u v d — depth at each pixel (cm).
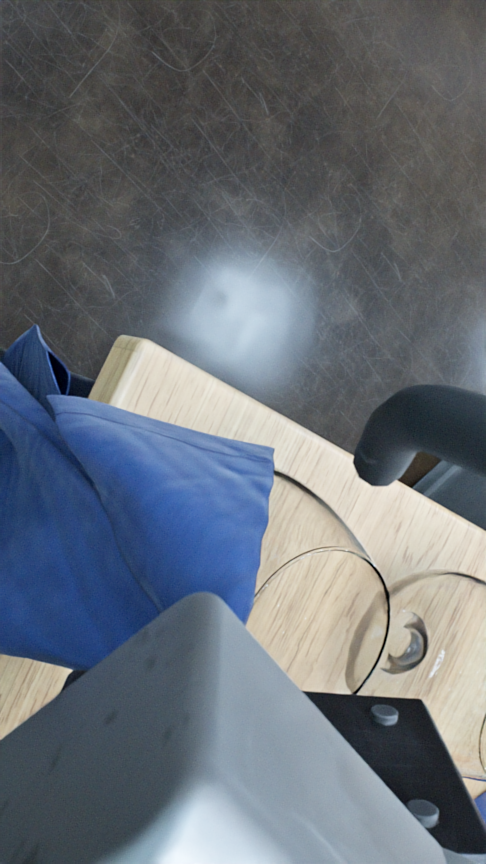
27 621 28.3
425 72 134.9
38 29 100.8
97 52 105.5
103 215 110.2
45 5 100.6
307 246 128.4
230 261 121.7
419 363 145.1
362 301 136.0
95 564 27.5
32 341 40.3
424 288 142.8
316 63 123.4
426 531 40.9
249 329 125.5
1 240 103.6
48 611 28.1
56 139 104.9
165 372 31.8
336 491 37.3
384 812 6.4
